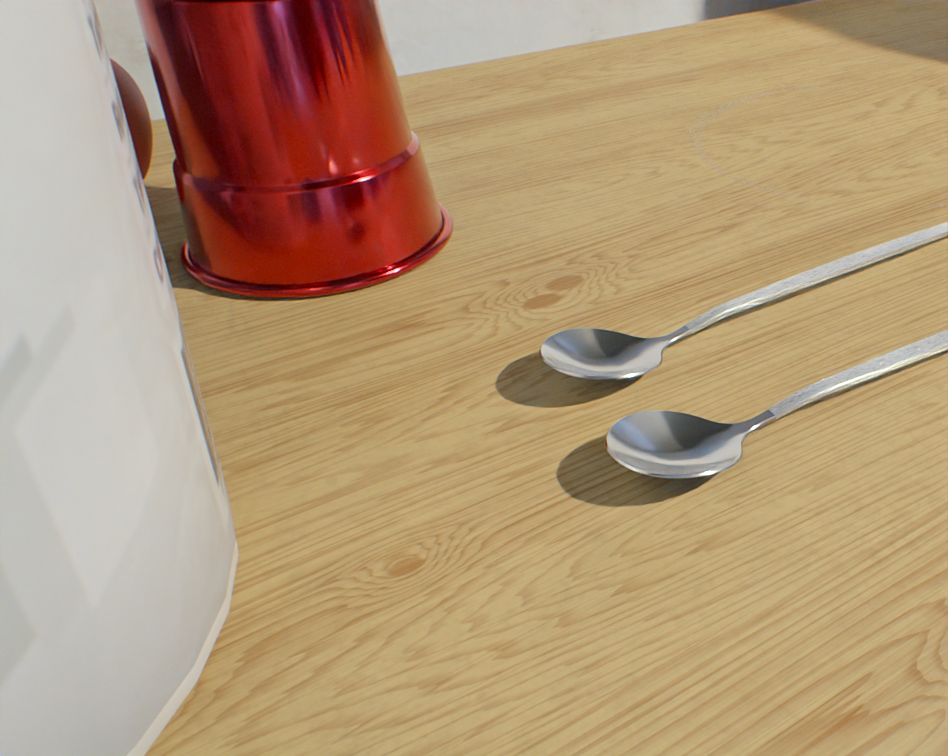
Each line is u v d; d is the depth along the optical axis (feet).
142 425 0.571
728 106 1.651
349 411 0.923
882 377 0.989
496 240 1.222
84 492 0.522
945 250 1.226
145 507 0.576
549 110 1.617
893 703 0.664
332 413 0.920
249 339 1.022
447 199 1.320
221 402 0.930
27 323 0.469
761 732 0.643
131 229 0.567
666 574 0.758
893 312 1.096
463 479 0.846
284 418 0.912
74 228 0.499
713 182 1.386
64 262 0.491
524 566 0.762
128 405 0.555
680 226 1.266
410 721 0.644
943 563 0.774
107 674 0.559
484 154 1.454
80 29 0.517
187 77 0.987
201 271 1.109
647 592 0.742
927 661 0.694
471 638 0.702
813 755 0.629
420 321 1.059
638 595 0.740
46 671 0.518
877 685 0.676
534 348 1.020
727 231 1.257
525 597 0.735
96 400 0.522
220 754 0.621
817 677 0.680
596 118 1.590
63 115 0.488
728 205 1.323
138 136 1.205
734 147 1.498
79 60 0.510
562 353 0.964
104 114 0.541
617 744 0.633
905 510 0.825
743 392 0.962
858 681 0.678
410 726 0.641
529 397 0.947
